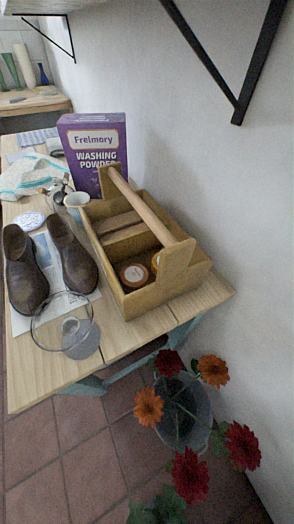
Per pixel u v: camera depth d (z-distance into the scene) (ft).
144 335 1.189
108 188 1.517
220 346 1.925
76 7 1.884
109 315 1.275
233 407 2.145
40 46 4.616
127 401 3.004
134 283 1.284
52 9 2.015
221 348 1.921
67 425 2.825
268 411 1.572
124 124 1.593
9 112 3.774
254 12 0.743
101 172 1.393
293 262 0.948
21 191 2.188
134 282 1.289
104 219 1.683
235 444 1.413
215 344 2.008
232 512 2.302
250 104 0.873
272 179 0.901
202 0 0.905
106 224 1.638
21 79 4.863
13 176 2.505
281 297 1.081
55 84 5.154
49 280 1.449
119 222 1.653
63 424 2.833
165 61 1.254
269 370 1.386
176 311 1.289
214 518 2.275
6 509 2.331
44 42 4.539
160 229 0.951
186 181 1.494
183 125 1.309
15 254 1.528
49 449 2.664
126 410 2.932
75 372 1.063
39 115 5.552
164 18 1.141
